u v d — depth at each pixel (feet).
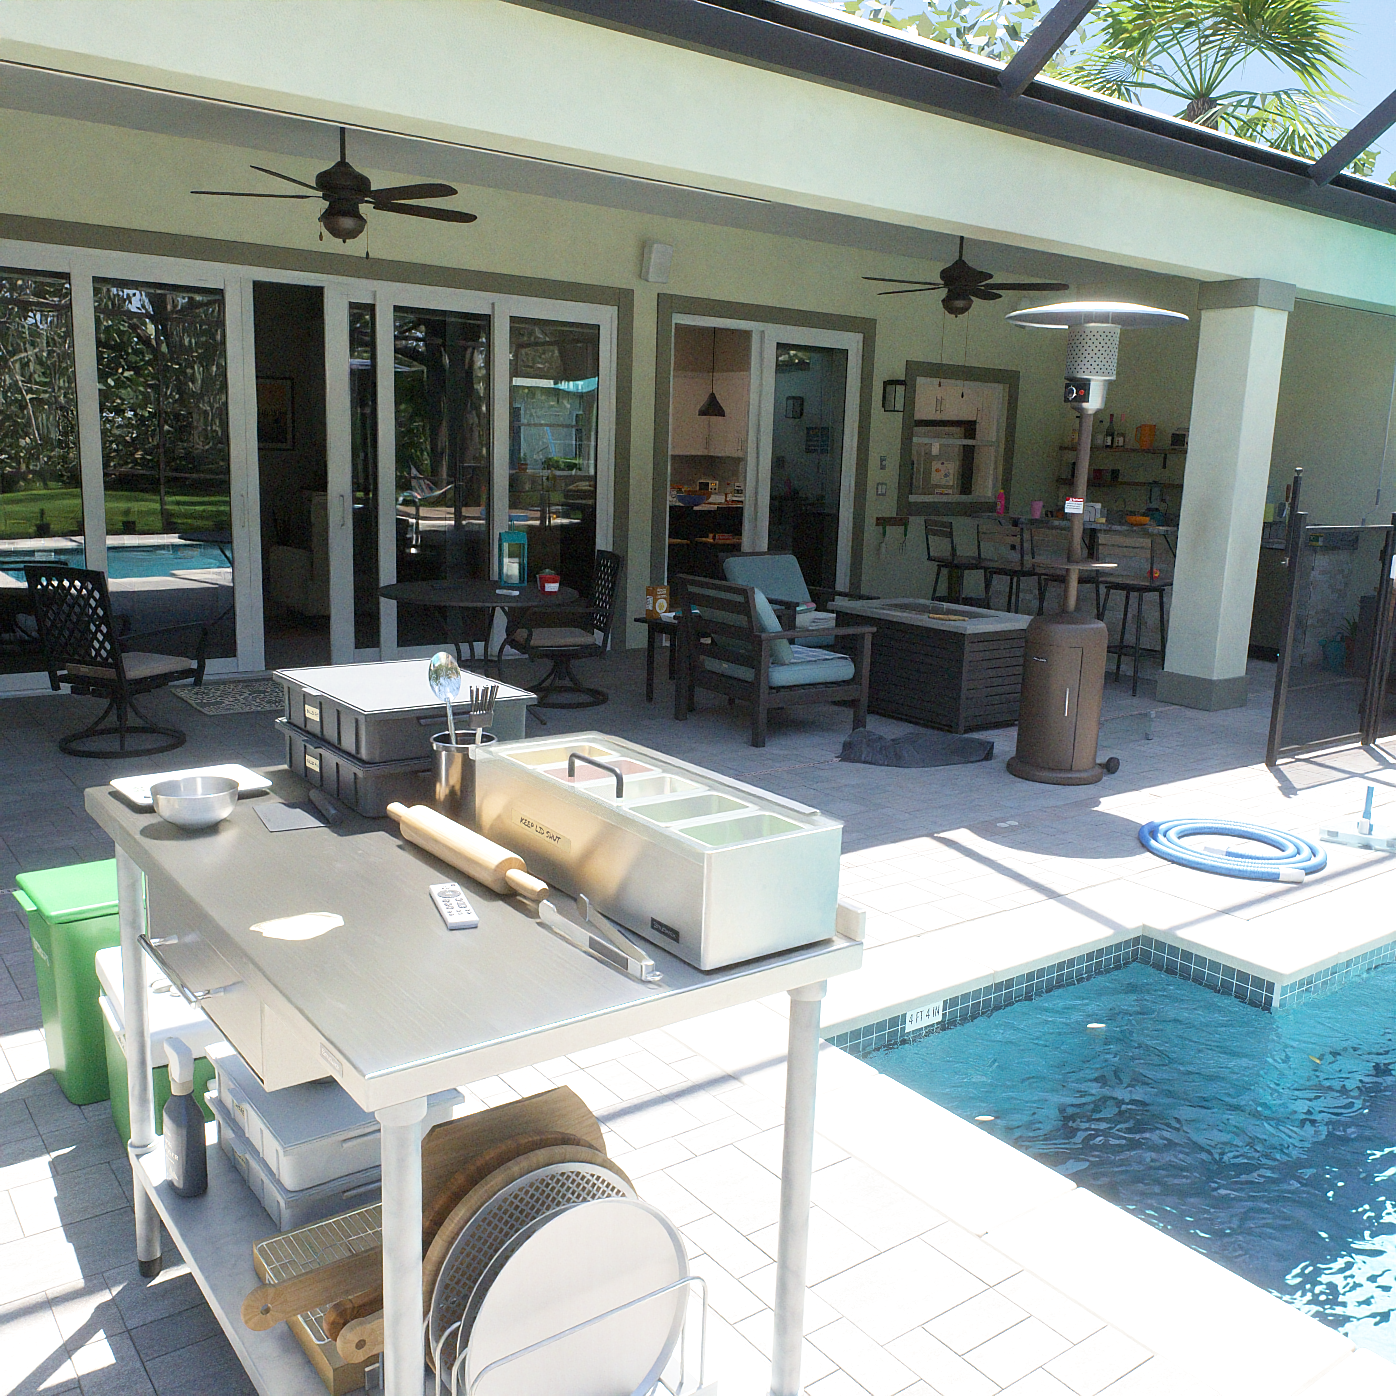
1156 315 19.417
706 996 4.862
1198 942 13.689
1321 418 33.653
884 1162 9.204
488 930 5.297
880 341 34.856
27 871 14.506
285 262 25.110
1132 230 22.538
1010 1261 8.123
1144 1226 8.549
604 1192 5.765
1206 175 22.989
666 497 31.471
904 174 19.163
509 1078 10.213
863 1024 11.688
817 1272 7.945
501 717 7.109
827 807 18.269
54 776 18.429
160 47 12.960
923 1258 8.123
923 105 18.819
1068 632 19.663
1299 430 34.149
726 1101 9.981
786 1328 5.631
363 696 6.992
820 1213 8.558
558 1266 5.245
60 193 22.675
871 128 18.633
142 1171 7.345
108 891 9.546
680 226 30.431
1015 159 20.502
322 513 31.874
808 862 5.150
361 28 14.102
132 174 23.302
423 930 5.272
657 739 22.087
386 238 26.284
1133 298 37.761
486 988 4.739
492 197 27.496
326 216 20.271
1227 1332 7.535
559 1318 5.278
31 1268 7.719
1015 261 35.130
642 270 29.820
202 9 13.128
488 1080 10.170
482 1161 5.520
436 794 6.571
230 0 13.269
